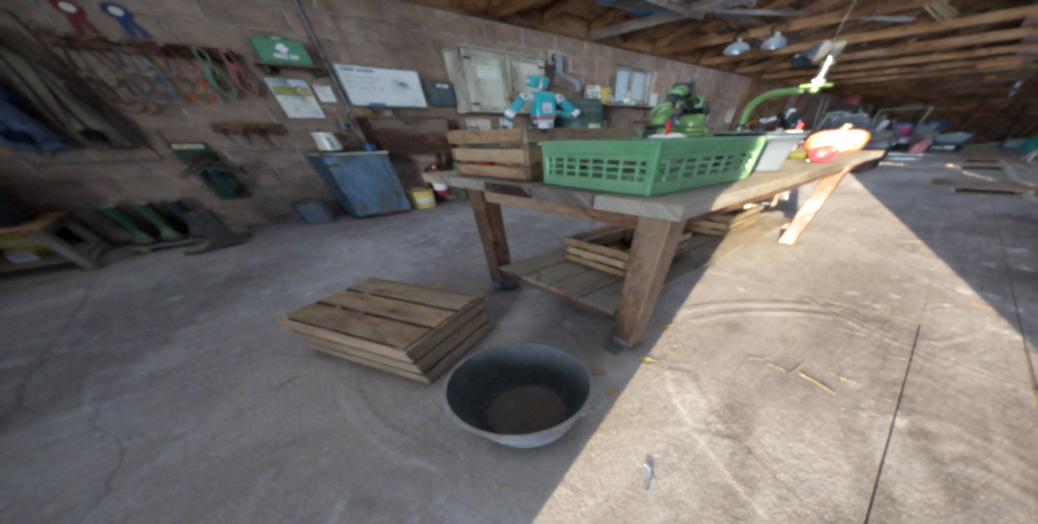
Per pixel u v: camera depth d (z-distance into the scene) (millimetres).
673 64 4257
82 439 707
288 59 1974
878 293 1255
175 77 1773
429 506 563
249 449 675
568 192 577
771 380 830
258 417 754
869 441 662
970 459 622
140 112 1755
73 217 1891
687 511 547
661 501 563
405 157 2854
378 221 2537
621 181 535
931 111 12114
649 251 656
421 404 780
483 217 1044
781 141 727
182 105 1891
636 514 544
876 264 1522
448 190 3317
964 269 1448
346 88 2301
